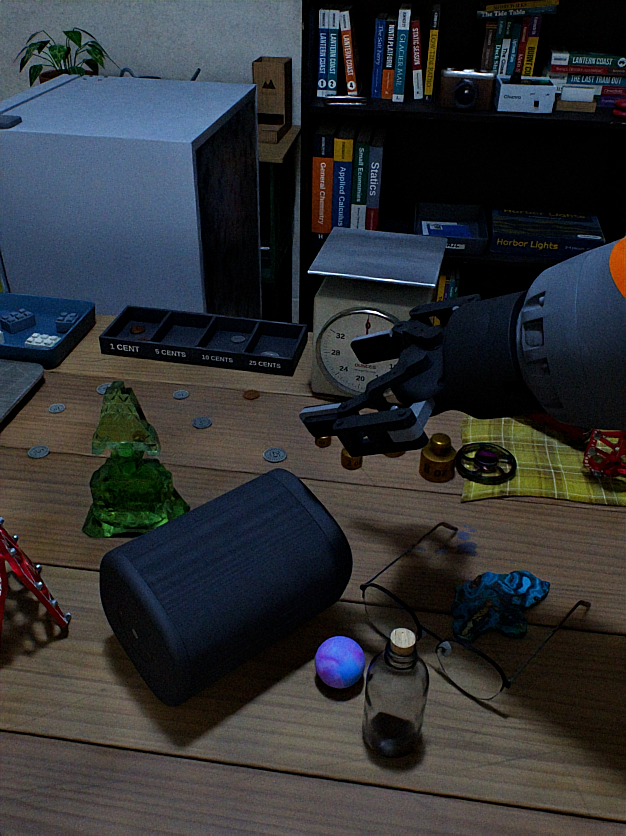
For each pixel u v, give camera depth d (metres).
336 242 0.839
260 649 0.545
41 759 0.503
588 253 0.414
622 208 1.852
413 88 1.990
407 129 2.080
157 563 0.499
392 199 2.195
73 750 0.509
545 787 0.493
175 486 0.734
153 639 0.489
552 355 0.404
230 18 2.028
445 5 1.899
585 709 0.541
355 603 0.619
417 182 2.157
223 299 1.614
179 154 1.311
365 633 0.593
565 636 0.594
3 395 0.826
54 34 2.116
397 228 2.117
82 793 0.485
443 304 0.551
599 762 0.508
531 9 1.768
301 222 1.965
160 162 1.325
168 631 0.473
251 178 1.731
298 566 0.526
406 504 0.718
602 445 0.798
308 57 1.741
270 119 2.048
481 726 0.529
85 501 0.714
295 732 0.523
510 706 0.542
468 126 2.053
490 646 0.585
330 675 0.533
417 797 0.486
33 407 0.840
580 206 2.130
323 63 1.851
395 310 0.783
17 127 1.353
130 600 0.497
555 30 1.896
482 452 0.764
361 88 1.955
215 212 1.484
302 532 0.538
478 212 2.155
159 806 0.479
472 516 0.706
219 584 0.499
